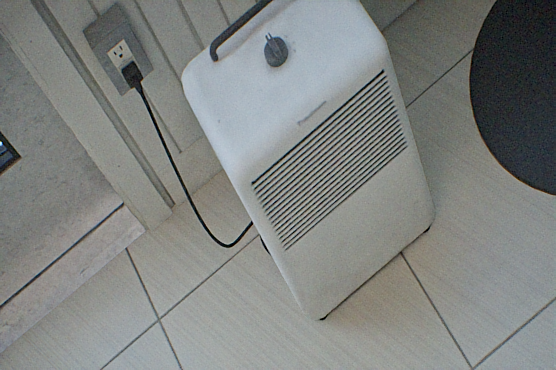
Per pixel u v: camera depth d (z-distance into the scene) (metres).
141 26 1.872
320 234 1.803
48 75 1.817
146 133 2.035
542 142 1.983
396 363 1.931
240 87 1.650
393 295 1.981
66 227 2.191
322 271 1.876
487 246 1.961
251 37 1.679
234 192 2.172
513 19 2.099
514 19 2.098
